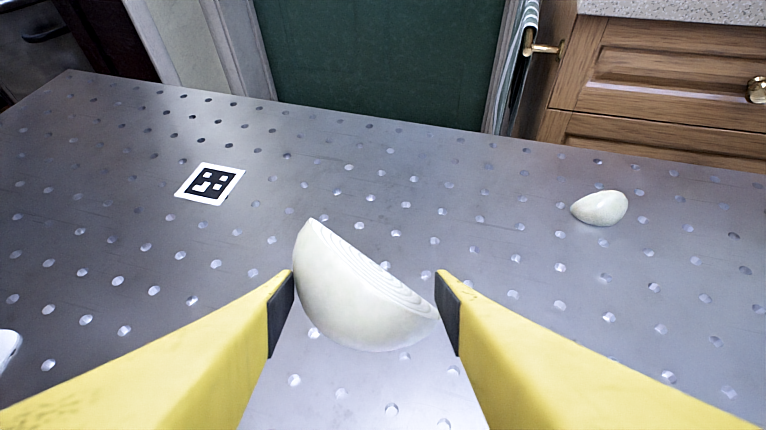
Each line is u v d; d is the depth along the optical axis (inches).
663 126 25.45
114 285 19.50
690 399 2.84
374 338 5.97
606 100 25.15
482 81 58.75
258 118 27.49
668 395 2.88
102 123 27.52
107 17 43.63
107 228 21.52
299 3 57.71
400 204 22.09
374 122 26.88
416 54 58.71
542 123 27.41
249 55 61.10
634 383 3.04
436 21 54.58
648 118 25.32
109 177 24.06
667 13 20.37
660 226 20.67
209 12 53.25
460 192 22.56
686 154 26.70
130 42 45.28
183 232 21.21
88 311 18.40
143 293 18.92
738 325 17.21
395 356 16.67
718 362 16.24
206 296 18.72
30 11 54.79
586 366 3.30
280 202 22.42
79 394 2.82
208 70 56.45
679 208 21.41
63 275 19.69
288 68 65.75
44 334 17.74
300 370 16.41
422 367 16.36
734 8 19.57
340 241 6.78
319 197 22.59
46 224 22.01
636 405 2.74
